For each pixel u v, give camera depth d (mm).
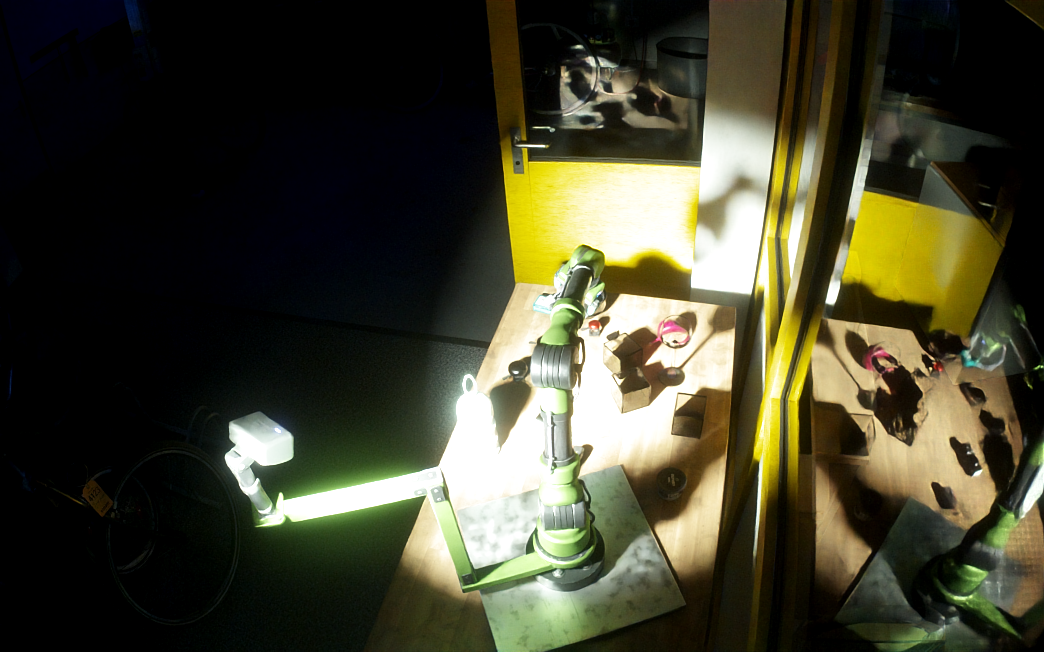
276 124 5366
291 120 5388
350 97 5633
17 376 1992
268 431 912
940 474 2333
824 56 3318
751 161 1924
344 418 2803
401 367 3019
